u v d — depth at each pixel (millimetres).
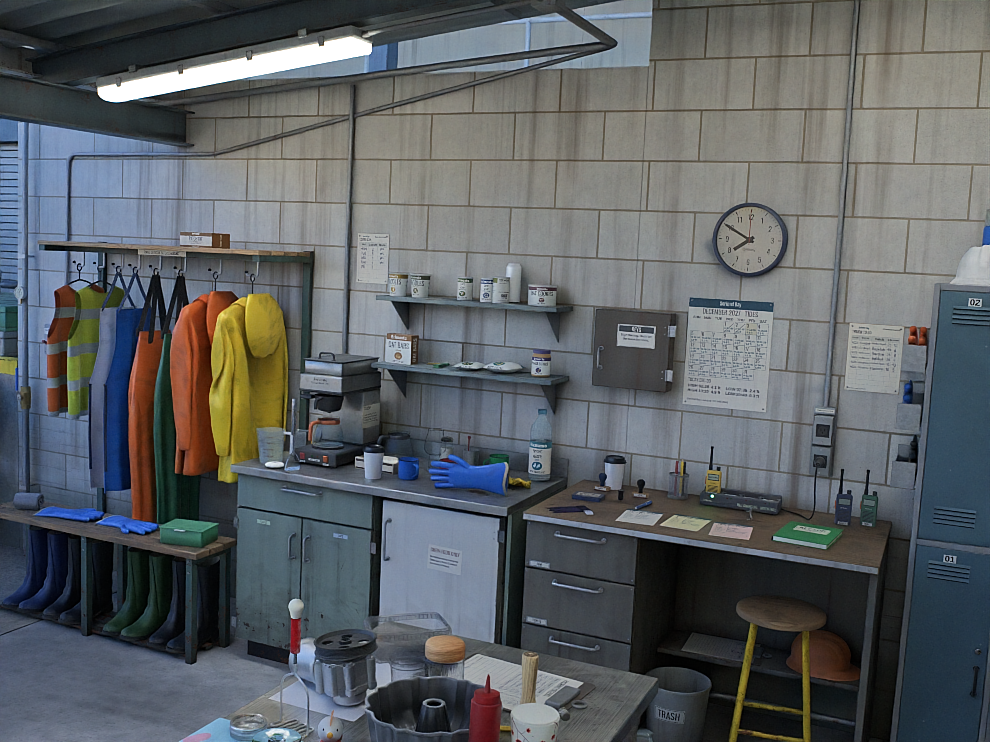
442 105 4582
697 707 3761
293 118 4913
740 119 4051
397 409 4805
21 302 5643
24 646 4536
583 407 4423
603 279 4339
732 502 4007
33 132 5625
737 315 4115
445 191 4611
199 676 4324
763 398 4098
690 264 4181
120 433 5024
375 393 4651
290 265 4988
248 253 4560
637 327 4204
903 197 3826
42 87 4356
